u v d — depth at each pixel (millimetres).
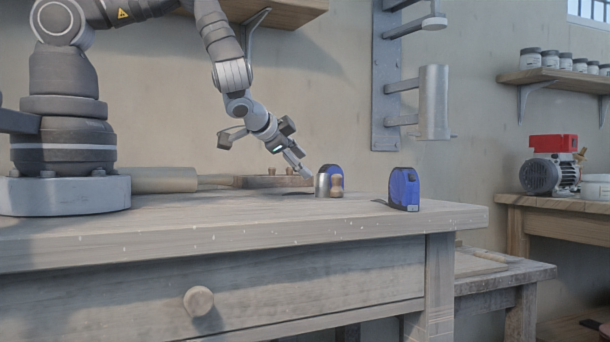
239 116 656
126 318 509
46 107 573
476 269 1143
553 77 1640
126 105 1146
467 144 1700
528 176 1629
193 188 941
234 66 608
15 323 460
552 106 1921
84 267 487
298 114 1370
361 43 1465
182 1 644
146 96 1168
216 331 557
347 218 593
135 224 504
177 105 1205
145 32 1161
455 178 1679
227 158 1273
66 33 593
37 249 432
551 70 1600
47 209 550
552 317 1977
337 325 641
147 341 520
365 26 1470
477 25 1700
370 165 1500
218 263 555
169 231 488
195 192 966
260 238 538
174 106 1201
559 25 1922
